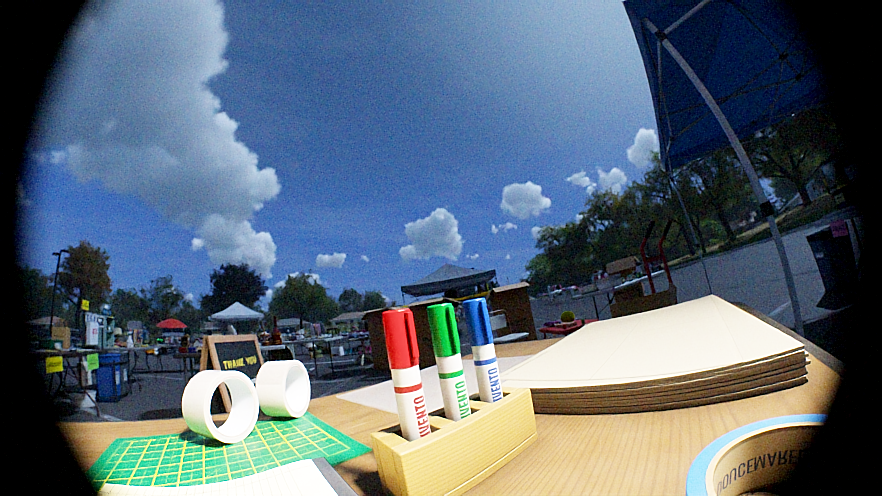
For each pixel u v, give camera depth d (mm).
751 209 43716
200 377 237
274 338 3066
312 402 429
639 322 437
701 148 2674
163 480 116
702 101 2217
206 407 208
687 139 2680
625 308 975
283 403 311
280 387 317
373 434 169
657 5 890
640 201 32992
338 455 216
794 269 2266
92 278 17062
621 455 138
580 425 205
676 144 2809
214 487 124
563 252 45790
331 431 282
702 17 1239
